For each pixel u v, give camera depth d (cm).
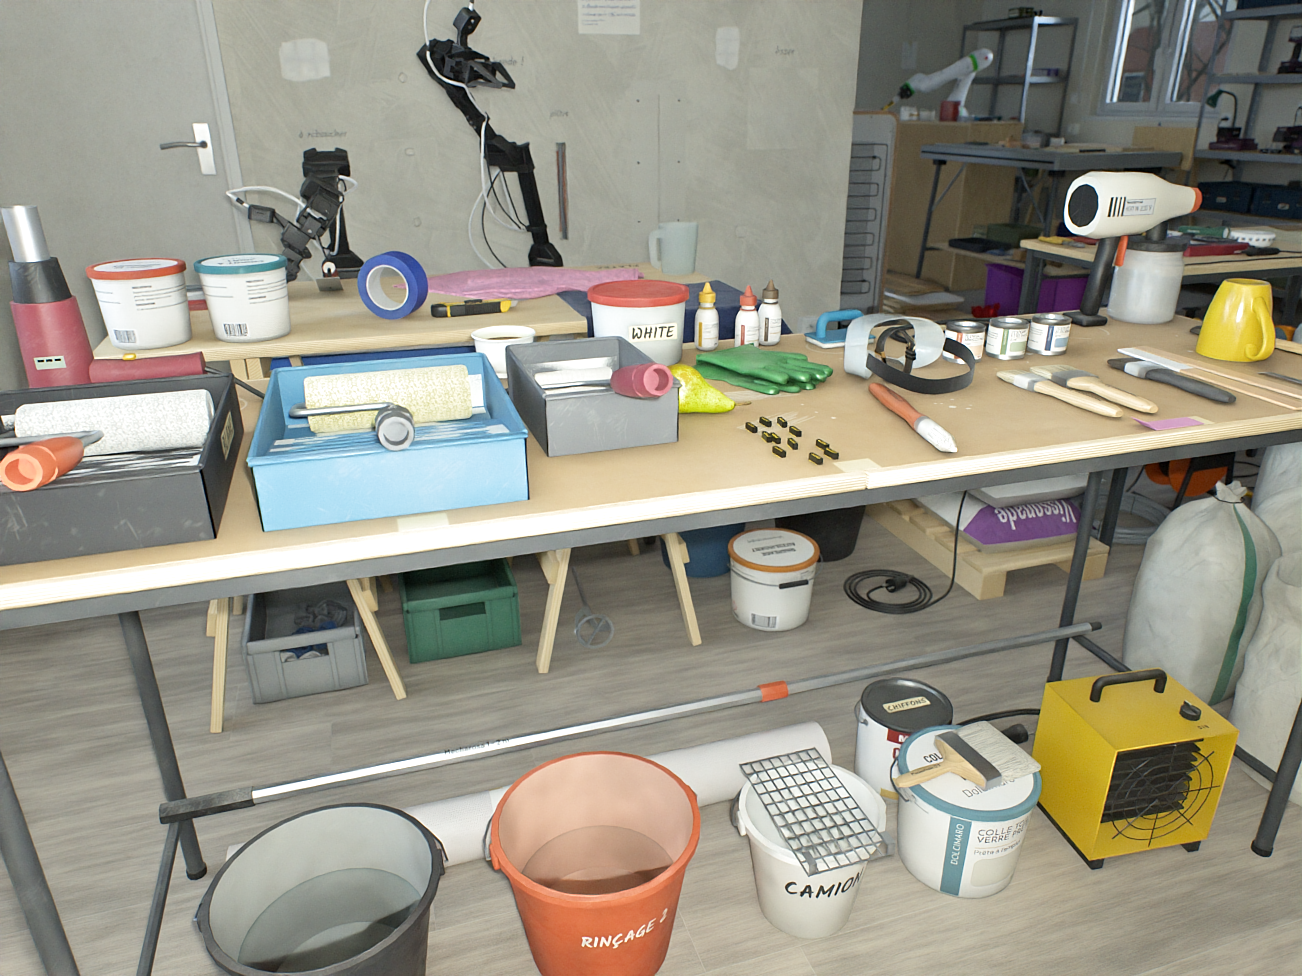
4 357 289.3
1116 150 469.8
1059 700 151.7
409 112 293.8
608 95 310.4
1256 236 244.0
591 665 203.7
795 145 337.0
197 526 79.6
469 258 316.4
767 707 189.4
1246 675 166.1
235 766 173.3
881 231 435.2
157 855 152.9
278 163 287.8
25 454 69.5
